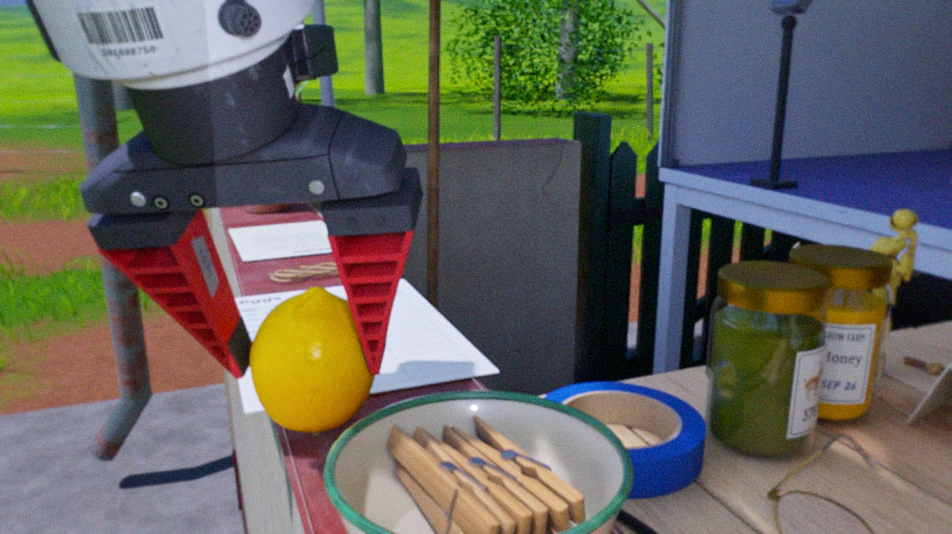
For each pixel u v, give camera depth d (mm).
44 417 2223
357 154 271
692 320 1972
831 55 1735
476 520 240
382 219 285
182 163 272
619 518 412
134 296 1705
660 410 504
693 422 477
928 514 418
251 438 779
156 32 215
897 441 500
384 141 283
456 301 1706
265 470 587
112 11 211
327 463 264
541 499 252
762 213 1363
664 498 438
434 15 1341
